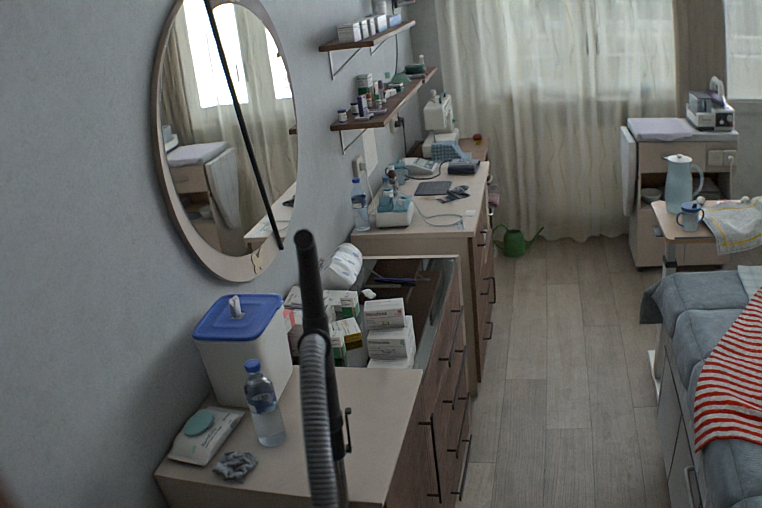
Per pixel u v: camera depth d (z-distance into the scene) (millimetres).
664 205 2449
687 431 1667
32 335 930
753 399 1389
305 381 836
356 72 2818
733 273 1981
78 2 1027
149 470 1228
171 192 1337
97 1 1082
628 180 3441
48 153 978
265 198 1802
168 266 1357
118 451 1133
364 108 2461
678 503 1788
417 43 4049
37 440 914
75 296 1047
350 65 2730
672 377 2035
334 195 2493
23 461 874
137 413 1209
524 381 2870
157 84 1276
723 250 2114
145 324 1261
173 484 1223
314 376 837
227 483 1187
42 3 931
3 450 833
